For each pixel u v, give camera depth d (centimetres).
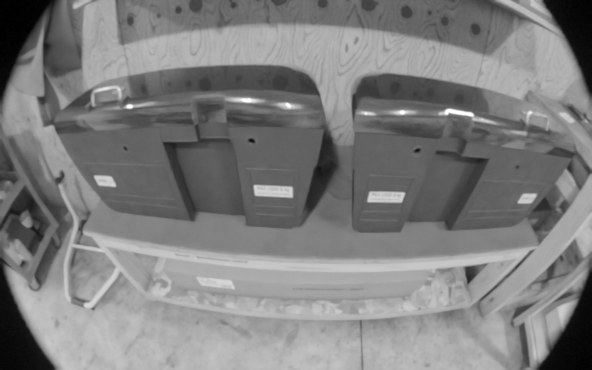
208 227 69.7
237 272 90.2
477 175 54.1
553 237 60.3
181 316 100.4
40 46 47.8
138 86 51.2
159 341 90.0
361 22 67.6
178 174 60.1
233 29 70.7
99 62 74.5
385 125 45.8
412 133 46.5
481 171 52.4
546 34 54.3
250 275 89.5
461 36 65.4
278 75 51.0
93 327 87.4
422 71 76.2
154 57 75.7
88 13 59.9
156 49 73.8
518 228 67.4
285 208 62.5
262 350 92.2
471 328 92.3
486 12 57.2
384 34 69.4
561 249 55.1
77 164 57.2
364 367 86.1
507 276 88.0
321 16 67.4
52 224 109.2
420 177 53.8
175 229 68.7
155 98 46.1
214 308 98.4
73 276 105.3
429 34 67.2
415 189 56.2
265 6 65.7
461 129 46.2
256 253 64.6
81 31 64.2
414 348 90.0
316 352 92.0
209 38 72.4
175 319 99.0
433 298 97.2
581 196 47.7
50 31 51.6
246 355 90.2
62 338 77.3
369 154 50.4
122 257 82.8
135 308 99.8
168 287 100.4
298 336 97.3
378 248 65.5
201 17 67.4
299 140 49.8
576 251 89.0
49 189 127.1
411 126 45.5
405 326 98.1
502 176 52.3
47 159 108.5
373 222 64.1
